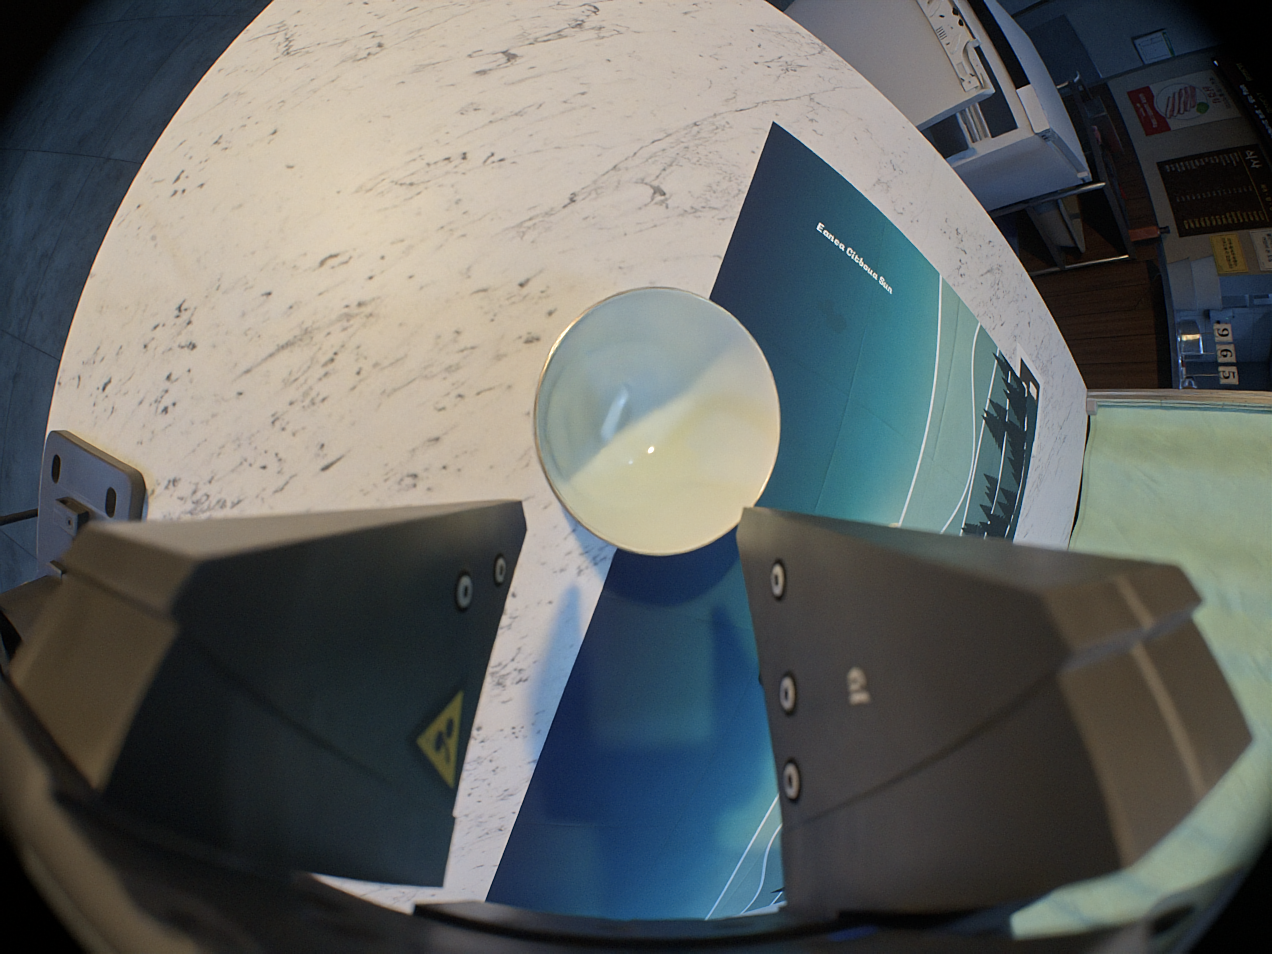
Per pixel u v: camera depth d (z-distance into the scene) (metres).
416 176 0.150
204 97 0.097
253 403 0.136
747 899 0.273
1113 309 1.005
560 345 0.123
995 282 0.318
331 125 0.131
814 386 0.233
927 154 0.272
